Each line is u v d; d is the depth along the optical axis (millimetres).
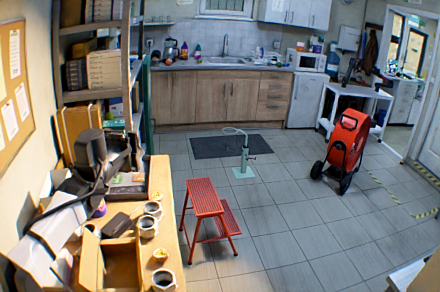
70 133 1045
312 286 1687
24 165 708
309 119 3872
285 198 2525
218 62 3490
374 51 3686
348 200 2584
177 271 770
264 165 2987
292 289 1658
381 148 3738
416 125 3181
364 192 2728
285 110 3710
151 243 850
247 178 2741
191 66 2971
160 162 1286
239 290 1616
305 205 2462
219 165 2888
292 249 1983
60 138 1034
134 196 1017
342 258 1926
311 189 2690
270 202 2452
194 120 3378
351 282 1722
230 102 3406
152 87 2982
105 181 484
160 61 3121
